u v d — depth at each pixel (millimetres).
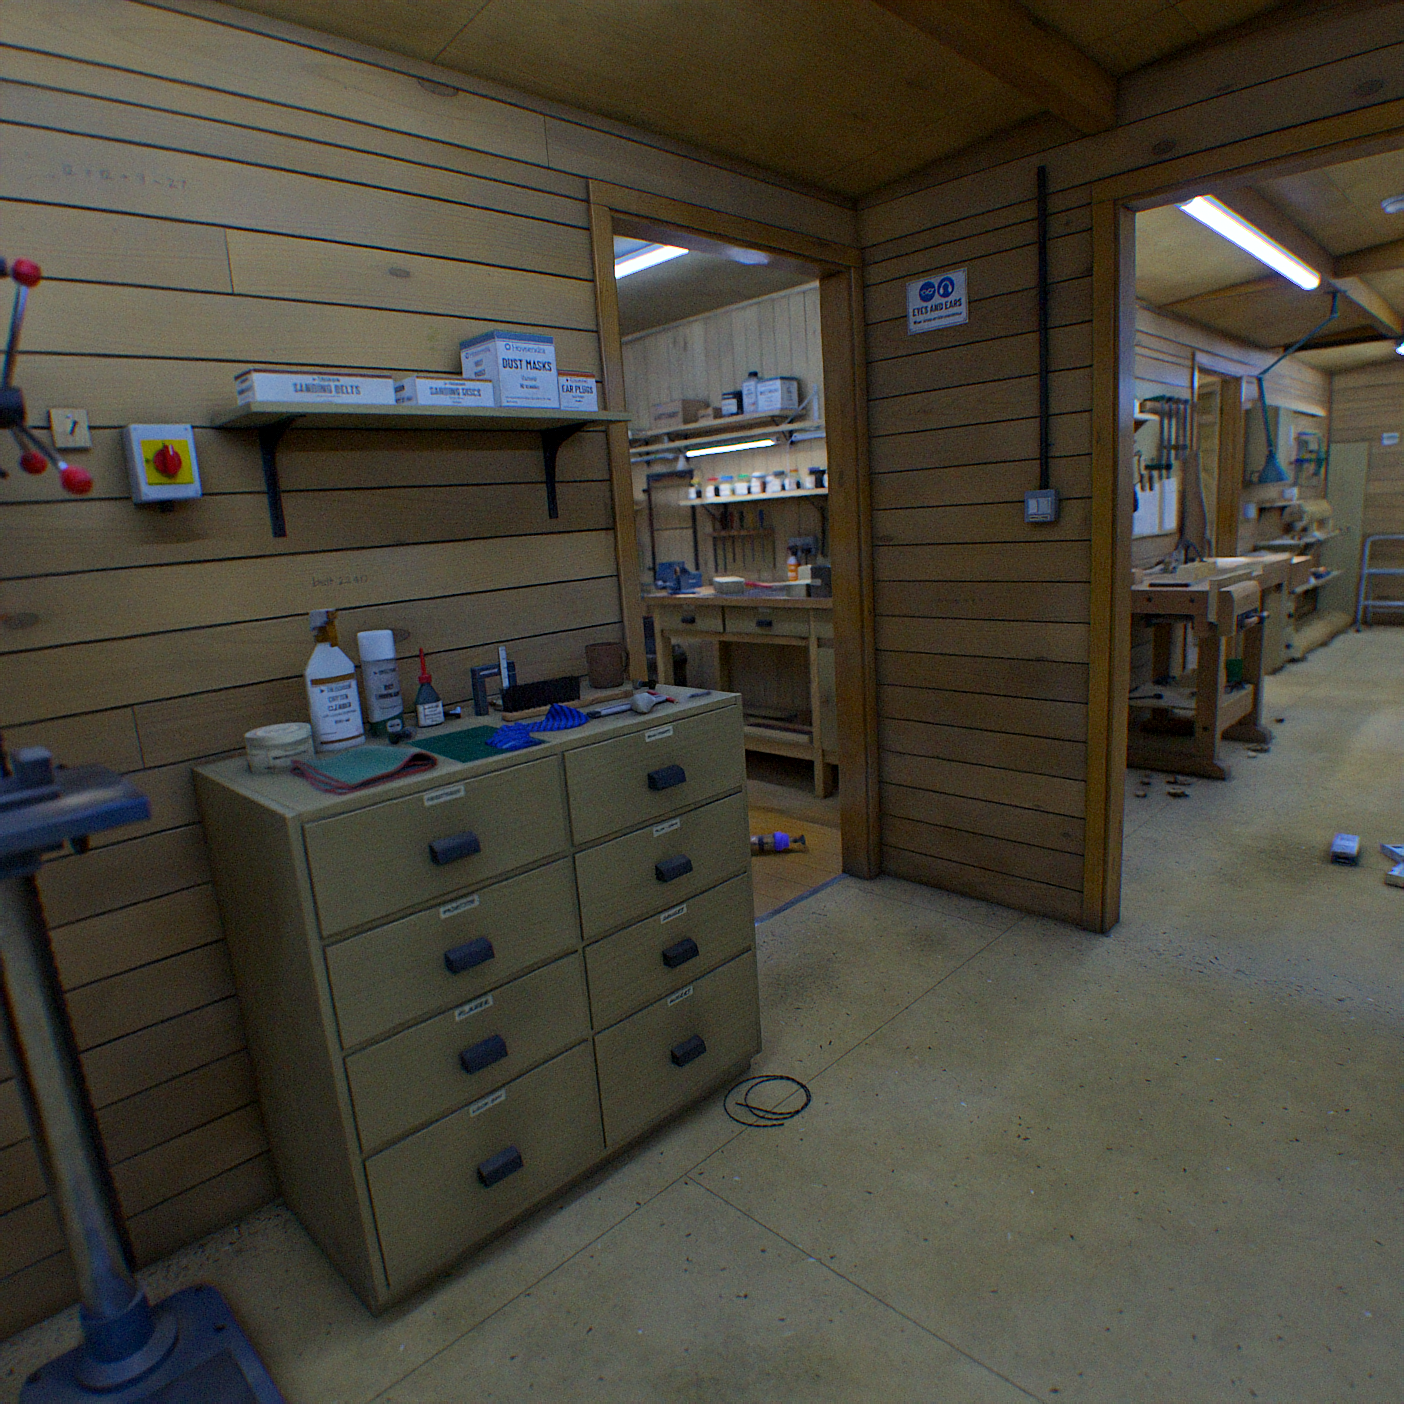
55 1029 1217
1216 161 2016
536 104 1909
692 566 5018
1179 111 2060
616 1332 1409
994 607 2663
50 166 1322
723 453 4693
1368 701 5066
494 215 1869
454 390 1657
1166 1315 1357
